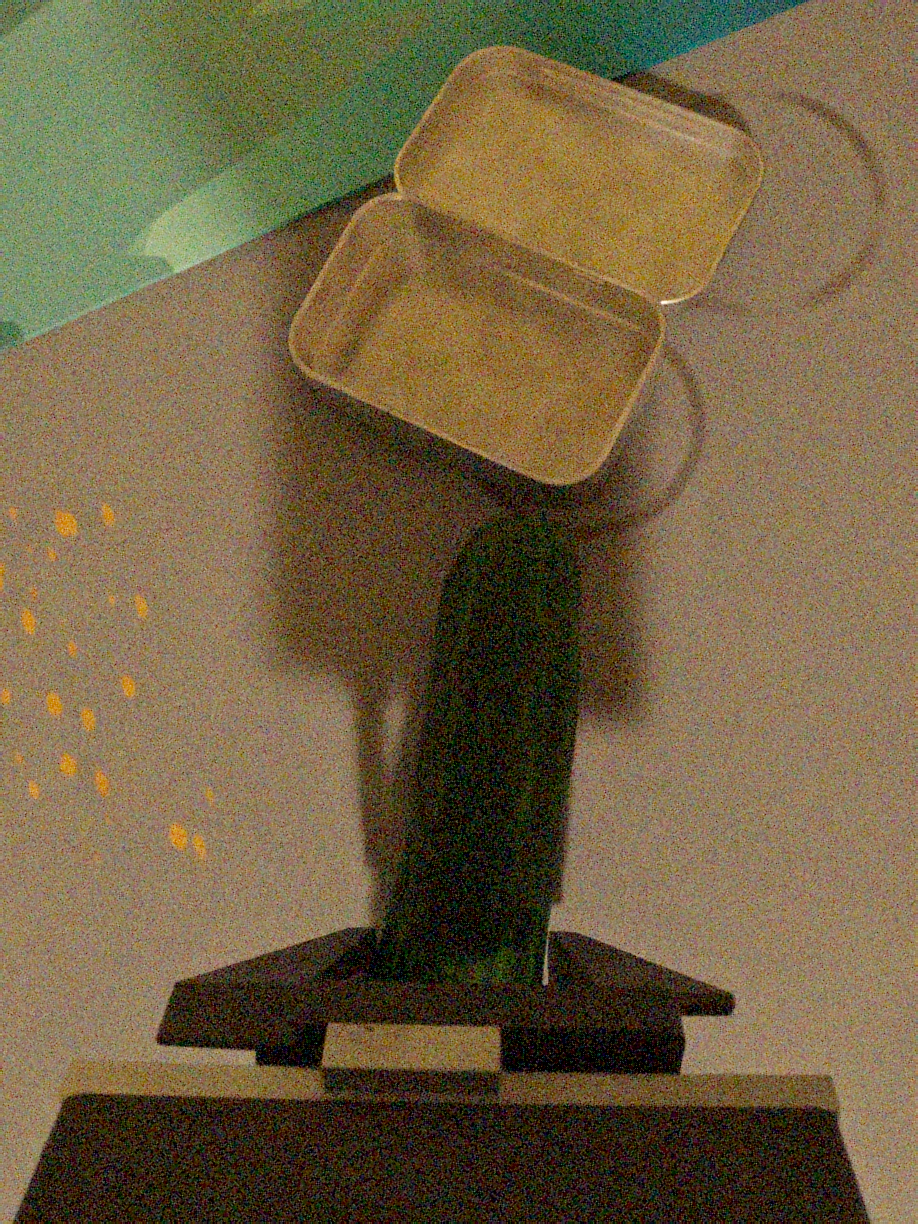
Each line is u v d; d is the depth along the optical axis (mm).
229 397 277
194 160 292
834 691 244
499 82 285
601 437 262
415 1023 122
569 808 245
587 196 272
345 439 271
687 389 264
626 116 278
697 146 274
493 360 269
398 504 266
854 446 256
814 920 233
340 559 264
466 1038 120
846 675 244
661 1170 109
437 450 259
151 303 286
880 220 268
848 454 256
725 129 266
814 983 231
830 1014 229
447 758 214
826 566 250
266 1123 114
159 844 253
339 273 267
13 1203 239
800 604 249
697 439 261
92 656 266
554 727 216
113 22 306
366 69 292
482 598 222
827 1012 229
